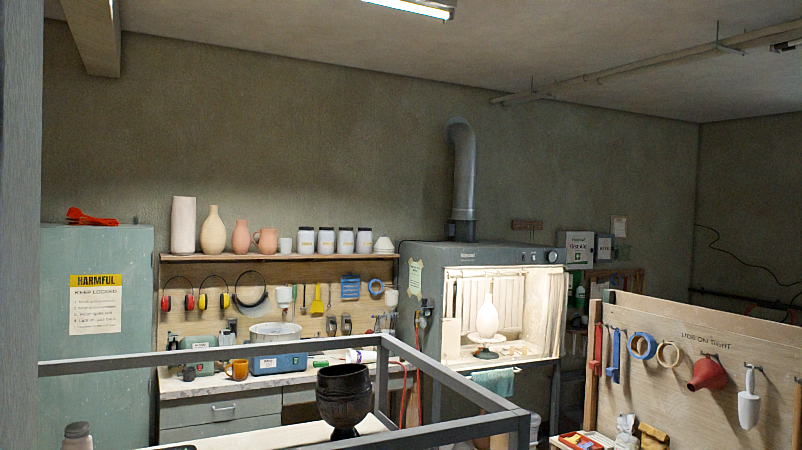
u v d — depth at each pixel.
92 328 2.509
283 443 1.147
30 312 0.484
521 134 4.101
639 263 4.767
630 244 4.703
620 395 2.130
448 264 3.104
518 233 4.133
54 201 2.754
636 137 4.675
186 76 3.010
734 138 4.763
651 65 2.849
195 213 2.934
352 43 2.934
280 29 2.740
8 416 0.405
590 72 3.353
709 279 4.943
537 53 2.987
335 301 3.460
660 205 4.857
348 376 1.116
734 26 2.442
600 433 2.217
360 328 3.549
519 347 3.737
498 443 3.403
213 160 3.096
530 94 3.577
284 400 2.853
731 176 4.780
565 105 4.288
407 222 3.690
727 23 2.408
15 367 0.426
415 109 3.677
